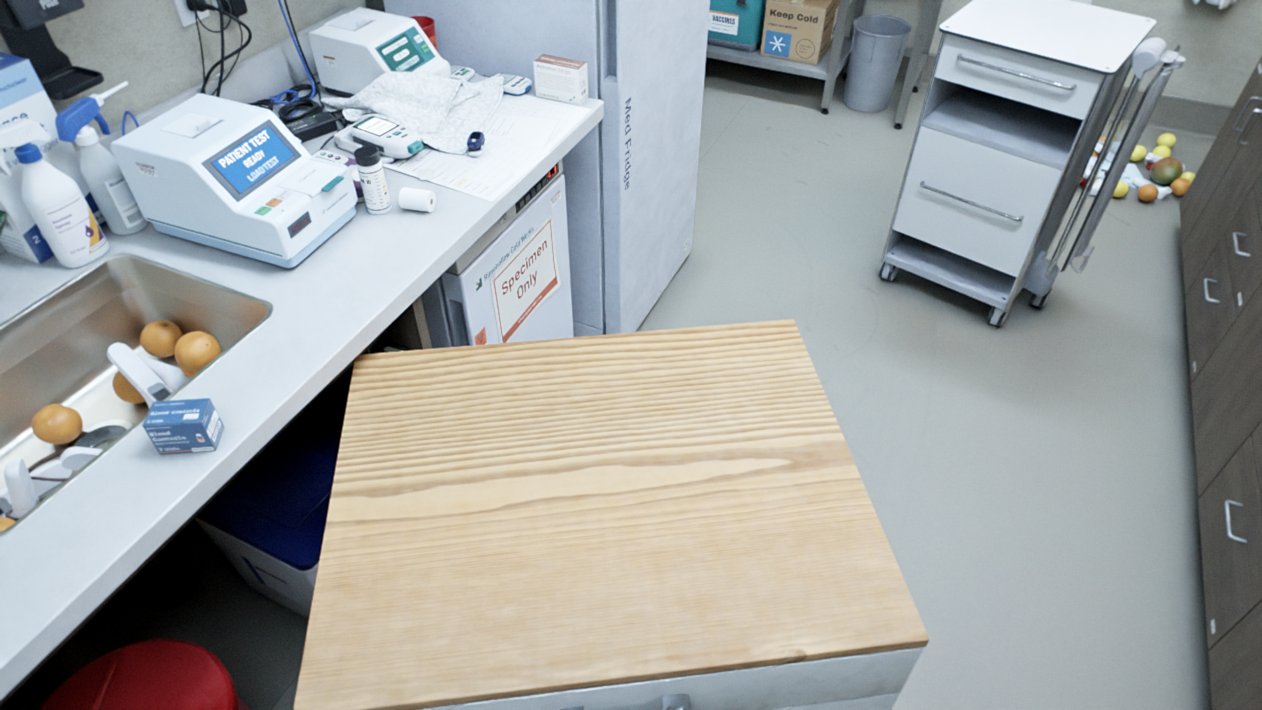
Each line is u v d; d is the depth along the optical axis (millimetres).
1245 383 1928
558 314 2127
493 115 1816
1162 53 2062
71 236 1364
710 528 1108
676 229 2618
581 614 1014
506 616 1011
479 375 1326
